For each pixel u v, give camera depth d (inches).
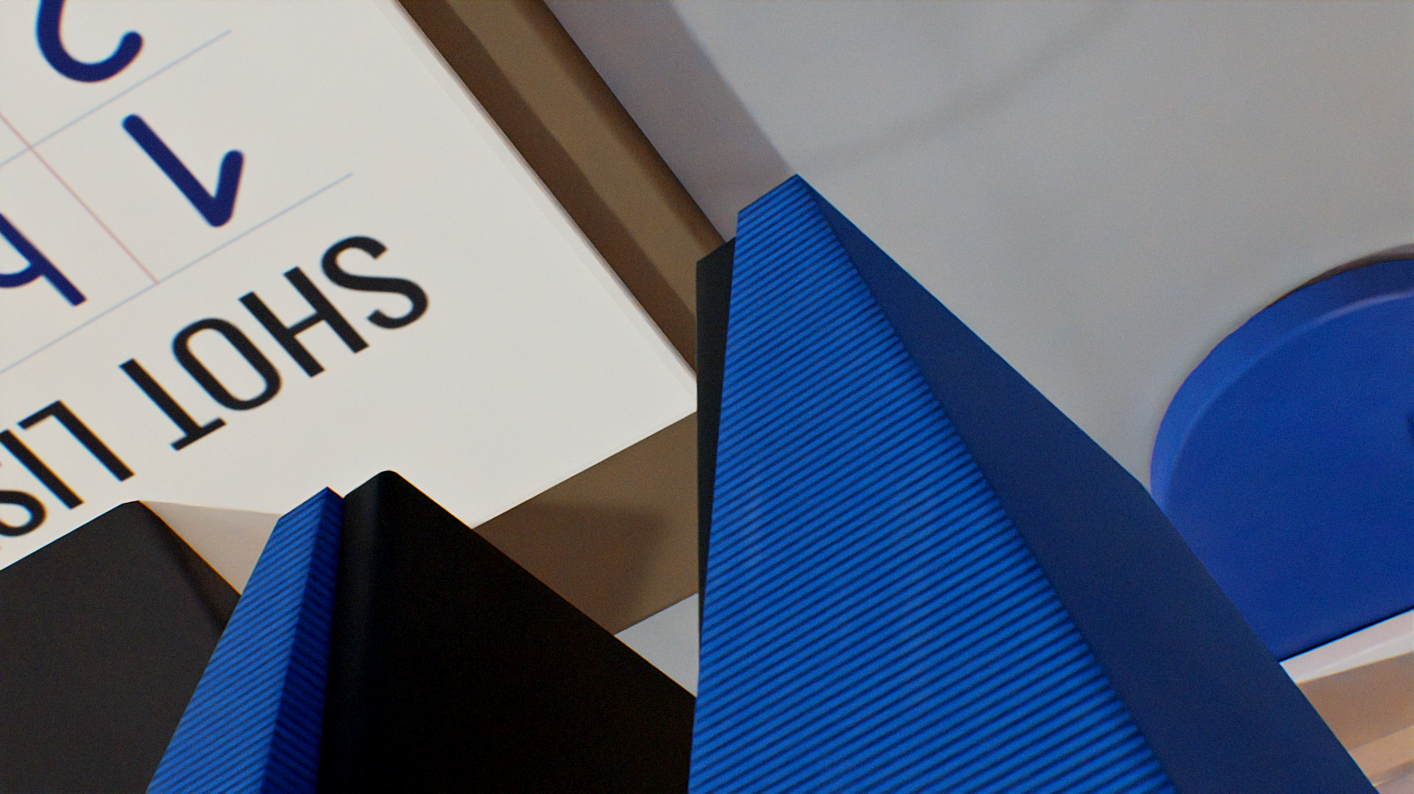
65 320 8.63
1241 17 8.96
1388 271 9.65
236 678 3.35
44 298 8.57
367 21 8.17
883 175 9.11
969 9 8.77
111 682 9.28
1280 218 9.52
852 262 3.02
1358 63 9.16
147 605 9.21
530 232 8.74
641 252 8.95
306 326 8.82
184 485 9.13
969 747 2.41
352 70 8.26
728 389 3.02
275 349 8.85
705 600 2.81
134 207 8.42
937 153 9.09
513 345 9.01
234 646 3.41
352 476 9.23
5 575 9.22
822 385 2.91
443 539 3.48
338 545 3.47
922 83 8.91
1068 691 2.37
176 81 8.17
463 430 9.19
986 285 9.47
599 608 9.89
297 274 8.68
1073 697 2.36
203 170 8.38
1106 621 2.55
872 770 2.47
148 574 9.18
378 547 3.39
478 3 8.27
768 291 3.09
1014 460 2.85
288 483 9.20
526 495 9.43
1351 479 10.14
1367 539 10.34
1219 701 2.71
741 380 3.02
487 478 9.34
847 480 2.77
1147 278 9.58
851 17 8.71
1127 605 2.71
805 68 8.80
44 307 8.59
